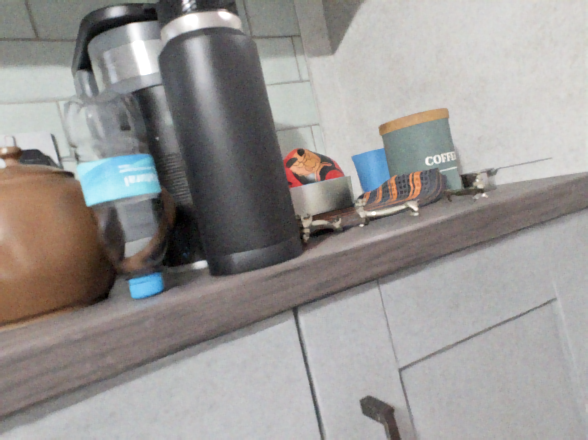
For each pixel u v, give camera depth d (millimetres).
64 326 355
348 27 1114
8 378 312
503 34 799
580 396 607
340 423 444
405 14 962
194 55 403
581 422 612
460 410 526
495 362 556
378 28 1032
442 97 924
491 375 552
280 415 416
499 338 562
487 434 541
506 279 560
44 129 873
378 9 1022
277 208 422
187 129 415
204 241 433
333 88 1180
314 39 1162
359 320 461
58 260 392
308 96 1135
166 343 356
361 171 867
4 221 381
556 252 602
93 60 684
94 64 681
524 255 576
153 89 520
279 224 421
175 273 531
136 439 362
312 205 869
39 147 859
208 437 386
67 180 426
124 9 631
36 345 320
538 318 594
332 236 543
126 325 344
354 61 1120
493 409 549
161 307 356
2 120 847
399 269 466
